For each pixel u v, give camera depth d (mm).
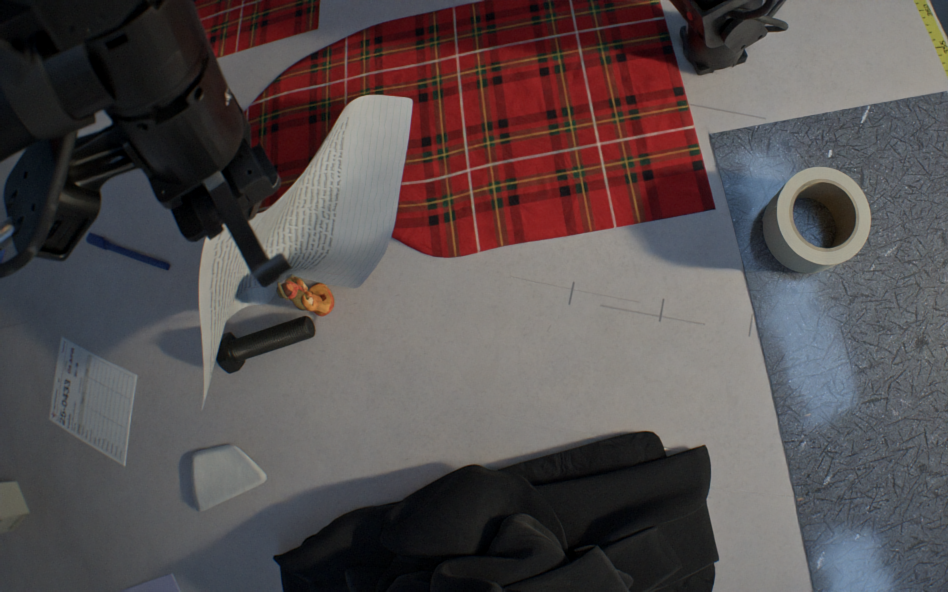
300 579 385
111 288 476
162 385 447
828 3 593
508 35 572
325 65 561
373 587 372
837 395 463
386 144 528
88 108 154
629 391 465
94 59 146
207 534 402
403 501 400
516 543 375
